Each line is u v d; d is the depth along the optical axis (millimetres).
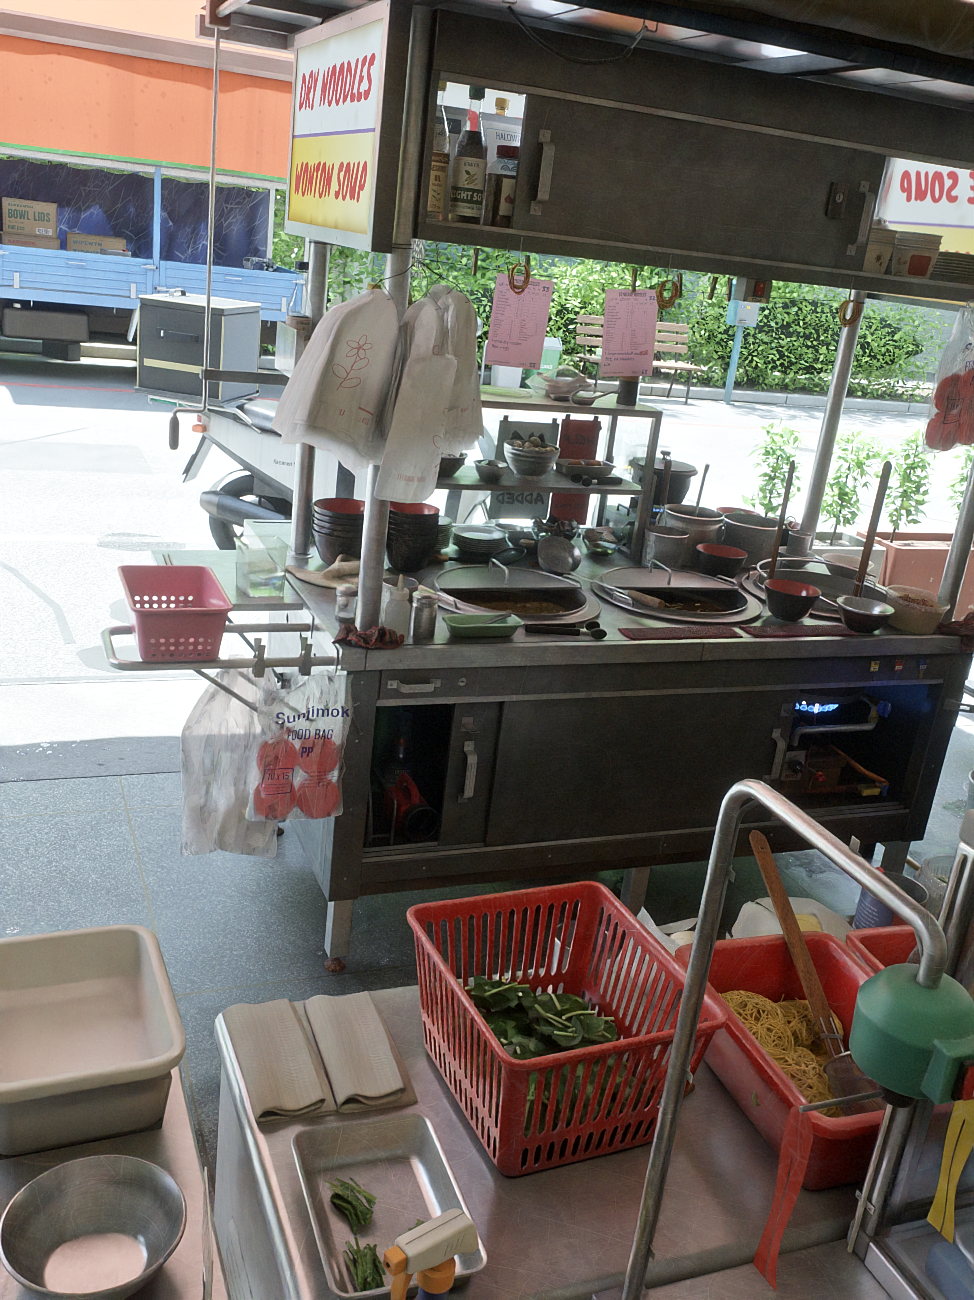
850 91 2594
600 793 2977
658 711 2954
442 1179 1357
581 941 1685
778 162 2600
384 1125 1417
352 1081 1497
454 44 2263
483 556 3415
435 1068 1572
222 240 11922
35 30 3406
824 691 3335
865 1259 1343
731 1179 1445
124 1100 1289
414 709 3568
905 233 2921
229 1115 1602
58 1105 1257
